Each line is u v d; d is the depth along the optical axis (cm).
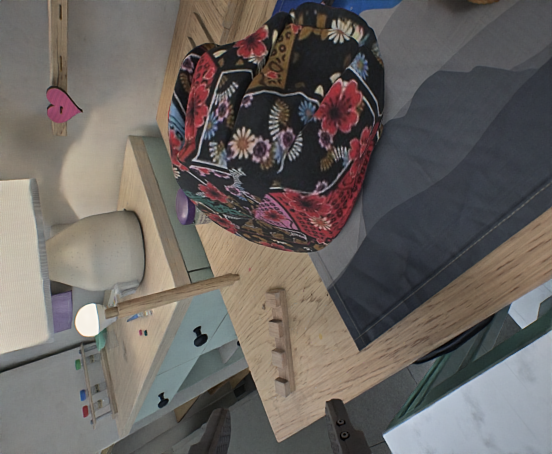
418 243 21.2
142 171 54.7
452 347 30.6
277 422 36.1
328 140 14.9
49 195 59.6
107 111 54.2
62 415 92.6
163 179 56.5
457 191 19.1
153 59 52.3
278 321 32.2
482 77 17.6
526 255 16.8
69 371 99.7
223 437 15.5
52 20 30.5
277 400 35.7
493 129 17.4
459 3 18.2
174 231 51.2
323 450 115.0
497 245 17.7
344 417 15.5
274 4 30.6
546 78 15.5
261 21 32.4
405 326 22.6
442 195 19.8
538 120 15.9
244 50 15.4
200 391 119.2
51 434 88.9
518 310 62.7
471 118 18.2
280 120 14.1
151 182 54.4
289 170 14.6
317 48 15.7
